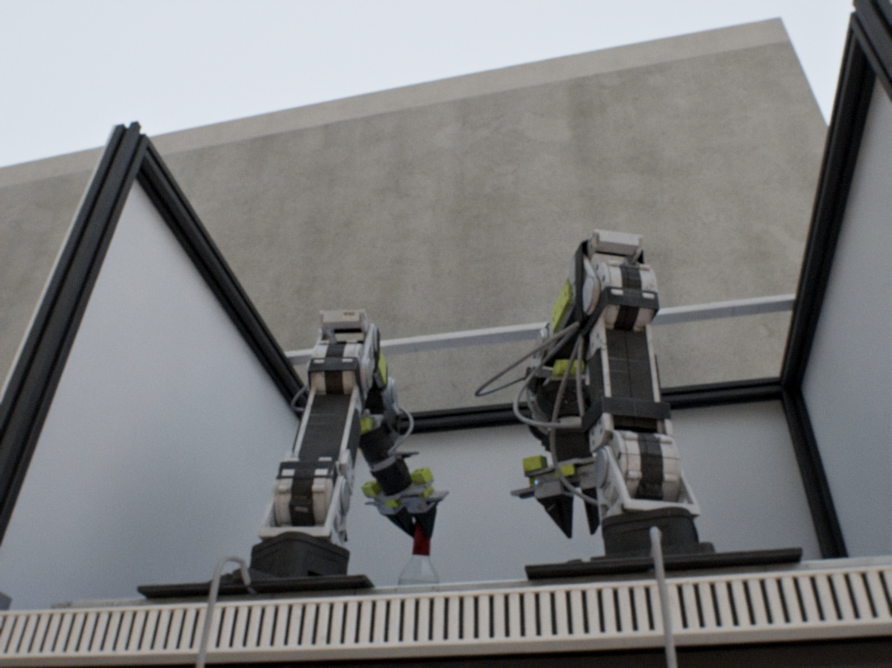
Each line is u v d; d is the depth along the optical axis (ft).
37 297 9.399
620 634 2.020
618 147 8.554
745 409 5.909
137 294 4.211
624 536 2.513
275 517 2.937
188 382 4.641
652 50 9.402
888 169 3.676
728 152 8.131
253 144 10.174
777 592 2.000
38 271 9.692
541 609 2.106
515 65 9.854
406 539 5.891
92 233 3.660
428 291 7.973
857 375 4.469
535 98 9.377
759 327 6.828
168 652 2.256
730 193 7.799
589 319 3.185
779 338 6.718
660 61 9.247
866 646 1.996
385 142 9.550
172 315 4.545
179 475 4.426
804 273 4.896
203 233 4.753
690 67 9.059
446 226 8.457
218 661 2.300
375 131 9.725
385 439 4.423
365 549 5.914
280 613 2.258
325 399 3.463
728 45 9.135
